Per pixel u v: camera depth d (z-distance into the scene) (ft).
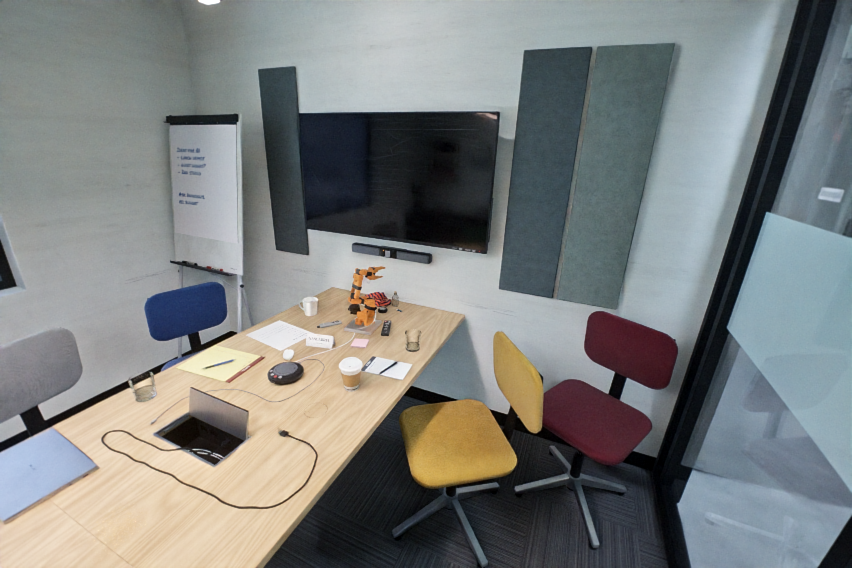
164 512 3.125
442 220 6.590
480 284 6.999
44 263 6.496
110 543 2.841
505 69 5.707
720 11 4.497
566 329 6.585
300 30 6.898
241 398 4.630
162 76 7.780
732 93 4.697
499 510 5.895
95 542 2.839
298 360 5.494
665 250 5.573
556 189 5.871
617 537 5.502
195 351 7.367
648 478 6.568
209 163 7.569
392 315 7.160
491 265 6.793
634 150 5.278
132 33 7.116
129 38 7.086
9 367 4.307
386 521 5.648
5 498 3.076
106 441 3.841
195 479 3.462
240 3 7.241
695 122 4.951
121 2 6.844
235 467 3.621
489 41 5.675
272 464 3.680
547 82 5.462
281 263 8.966
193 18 7.822
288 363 5.209
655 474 6.488
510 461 4.817
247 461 3.699
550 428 5.339
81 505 3.130
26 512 3.028
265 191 8.474
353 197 7.199
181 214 8.190
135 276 7.992
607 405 5.736
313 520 5.609
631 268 5.846
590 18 5.069
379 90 6.636
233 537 2.956
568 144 5.604
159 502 3.211
